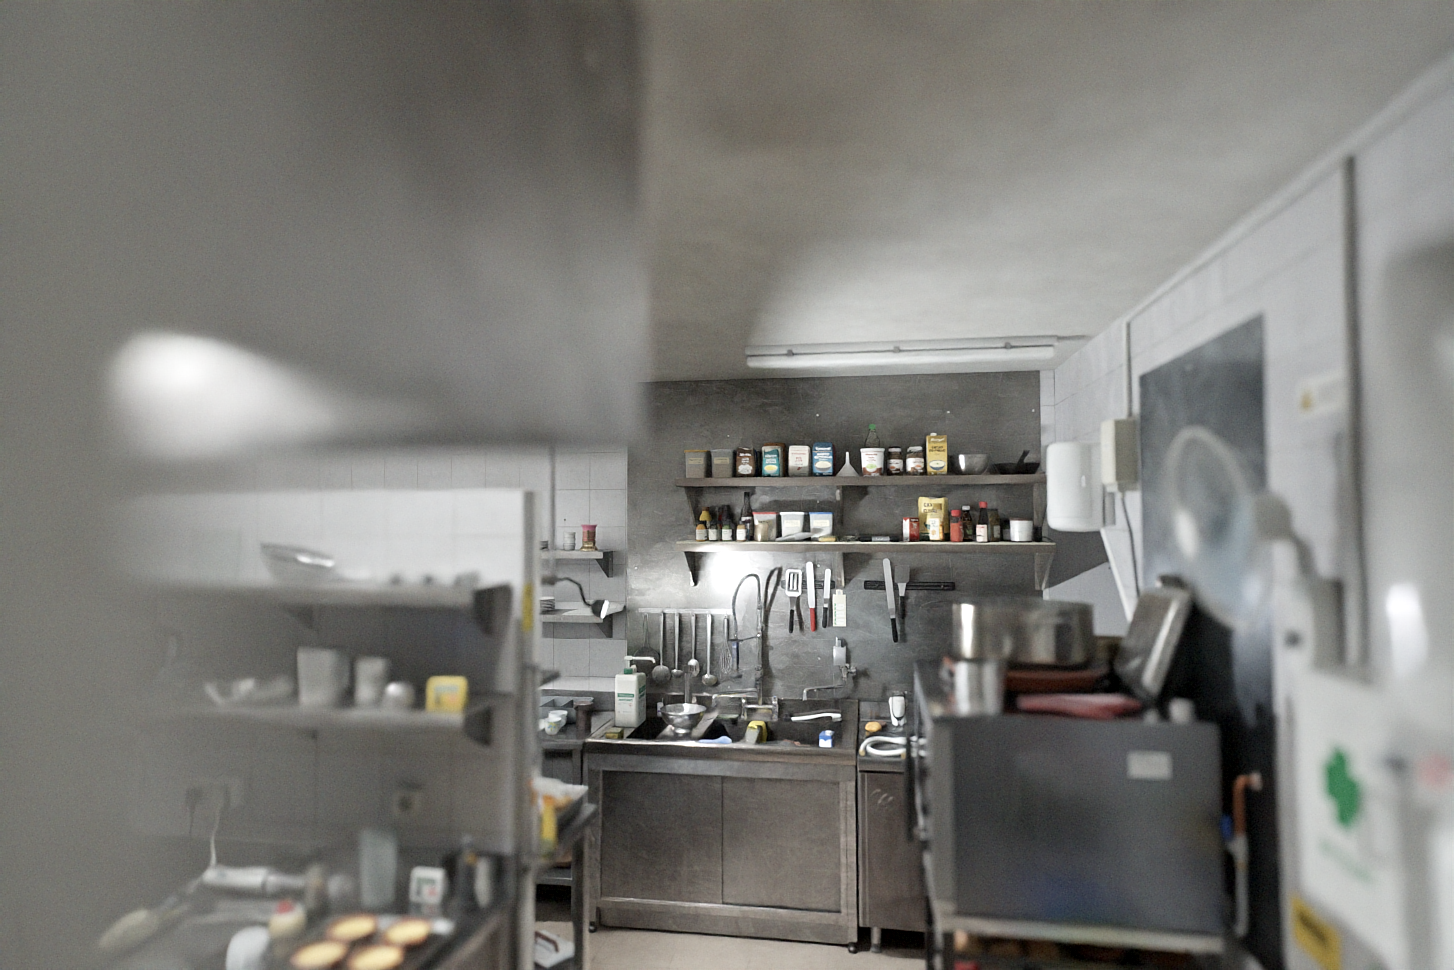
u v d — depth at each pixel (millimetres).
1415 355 891
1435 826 1349
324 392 1129
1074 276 2724
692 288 2849
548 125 754
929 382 4560
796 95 1549
